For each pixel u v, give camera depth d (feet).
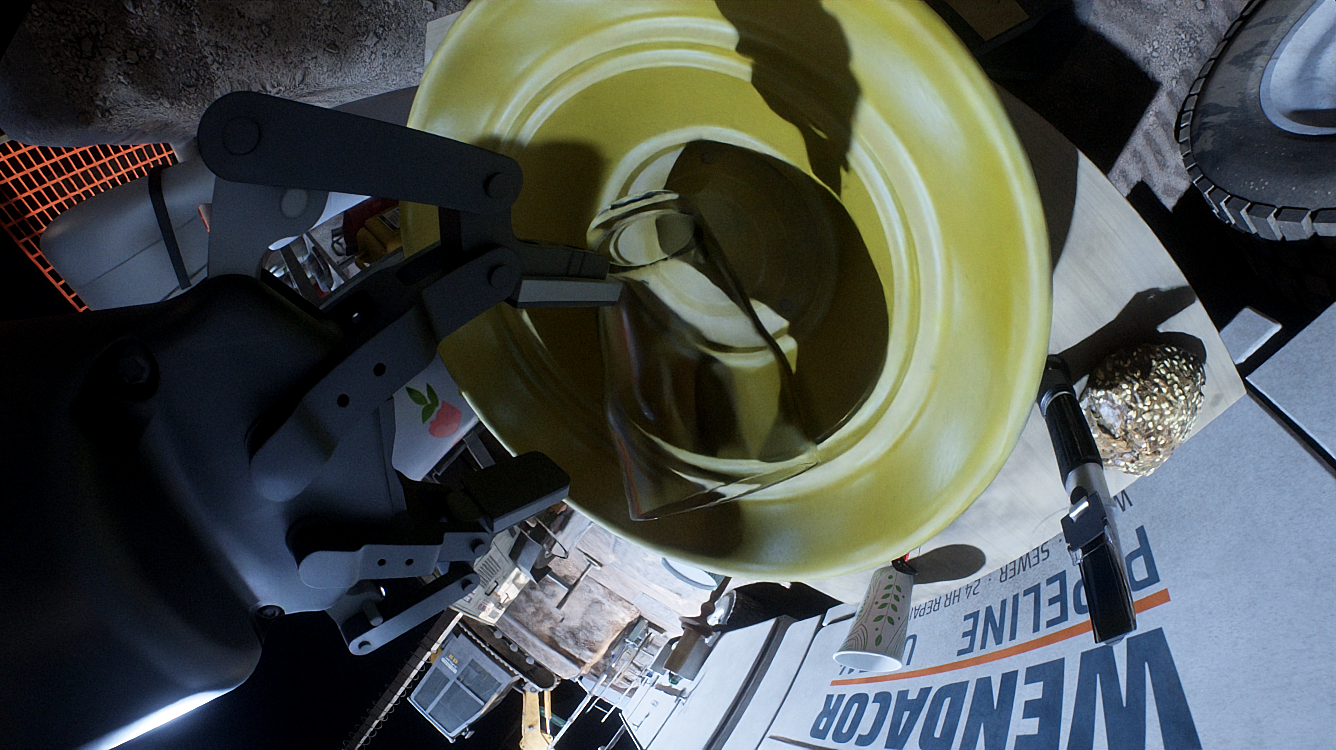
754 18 0.204
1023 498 0.665
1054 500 0.600
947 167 0.208
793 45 0.224
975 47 0.722
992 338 0.253
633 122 0.531
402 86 1.331
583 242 0.803
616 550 10.779
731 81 0.332
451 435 0.980
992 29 0.590
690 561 0.745
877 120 0.250
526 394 0.877
